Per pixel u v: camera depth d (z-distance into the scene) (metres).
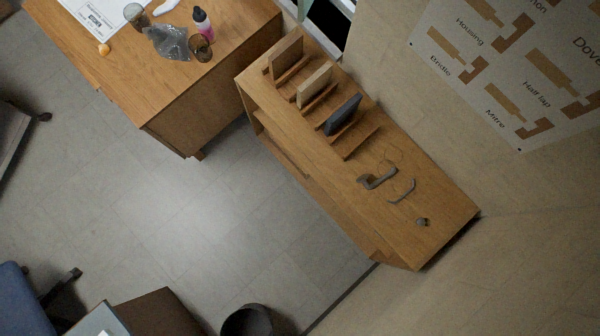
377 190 1.440
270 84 1.506
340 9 1.452
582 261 0.786
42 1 1.579
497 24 0.767
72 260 2.267
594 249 0.789
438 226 1.420
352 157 1.461
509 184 1.157
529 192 1.104
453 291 1.131
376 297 1.672
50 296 2.130
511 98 0.884
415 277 1.495
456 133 1.188
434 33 0.934
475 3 0.773
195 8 1.350
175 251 2.280
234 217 2.315
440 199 1.437
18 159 2.364
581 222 0.911
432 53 0.995
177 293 2.240
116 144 2.384
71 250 2.277
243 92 1.638
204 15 1.379
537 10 0.678
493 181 1.218
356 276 2.263
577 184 0.921
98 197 2.329
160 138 1.722
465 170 1.312
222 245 2.287
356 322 1.596
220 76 1.668
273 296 2.241
